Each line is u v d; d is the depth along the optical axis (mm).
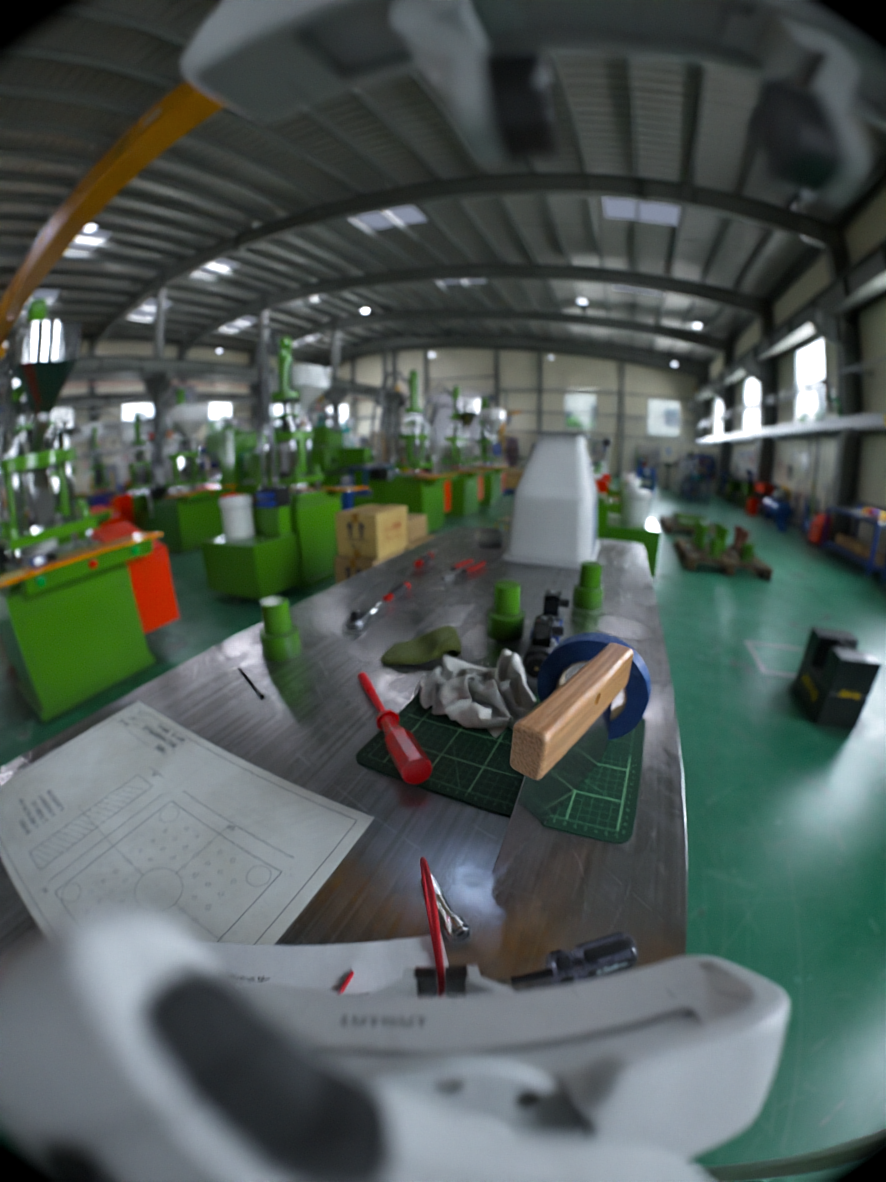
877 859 757
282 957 219
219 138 3900
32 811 283
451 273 11197
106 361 8675
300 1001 91
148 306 11786
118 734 439
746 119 2189
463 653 685
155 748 425
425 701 541
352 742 470
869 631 2457
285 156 4977
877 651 2127
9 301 3841
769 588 3532
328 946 233
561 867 304
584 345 18861
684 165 4023
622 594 951
